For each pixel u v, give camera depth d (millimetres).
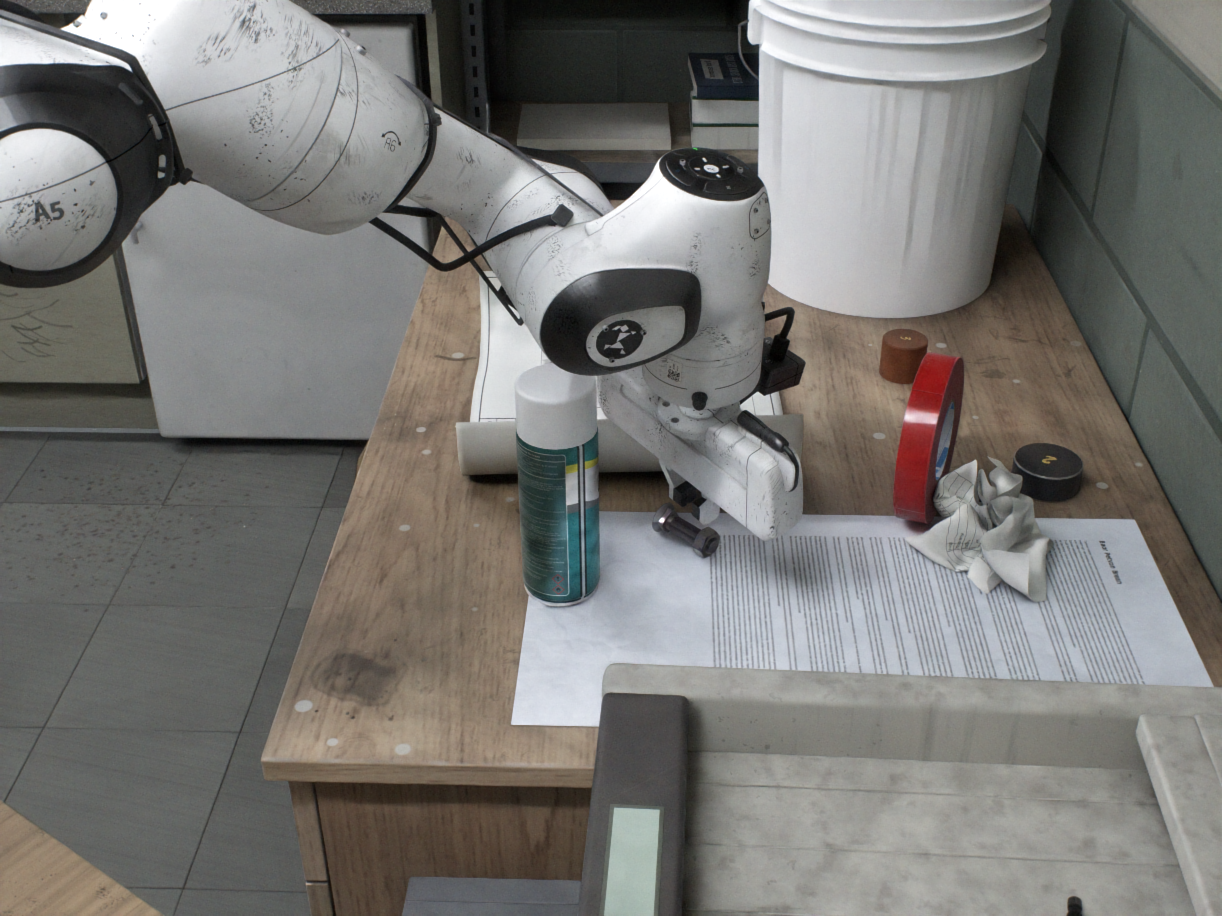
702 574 1169
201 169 758
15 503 2691
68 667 2294
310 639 1102
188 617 2401
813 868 780
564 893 1007
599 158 2744
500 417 1365
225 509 2671
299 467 2793
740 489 1070
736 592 1149
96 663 2302
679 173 936
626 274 927
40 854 1075
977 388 1427
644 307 928
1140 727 815
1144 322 1347
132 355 2737
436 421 1378
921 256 1519
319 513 2660
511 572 1174
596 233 939
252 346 2695
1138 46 1374
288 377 2728
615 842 738
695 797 824
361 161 780
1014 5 1398
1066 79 1619
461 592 1151
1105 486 1277
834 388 1428
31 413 2891
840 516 1238
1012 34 1402
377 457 1323
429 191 955
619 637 1102
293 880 1924
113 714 2201
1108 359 1451
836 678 843
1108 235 1460
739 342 1005
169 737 2157
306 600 2439
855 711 833
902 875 775
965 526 1166
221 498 2703
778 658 1080
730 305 975
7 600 2442
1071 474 1248
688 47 2971
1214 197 1179
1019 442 1341
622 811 756
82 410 2883
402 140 798
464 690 1052
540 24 2956
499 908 996
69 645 2340
